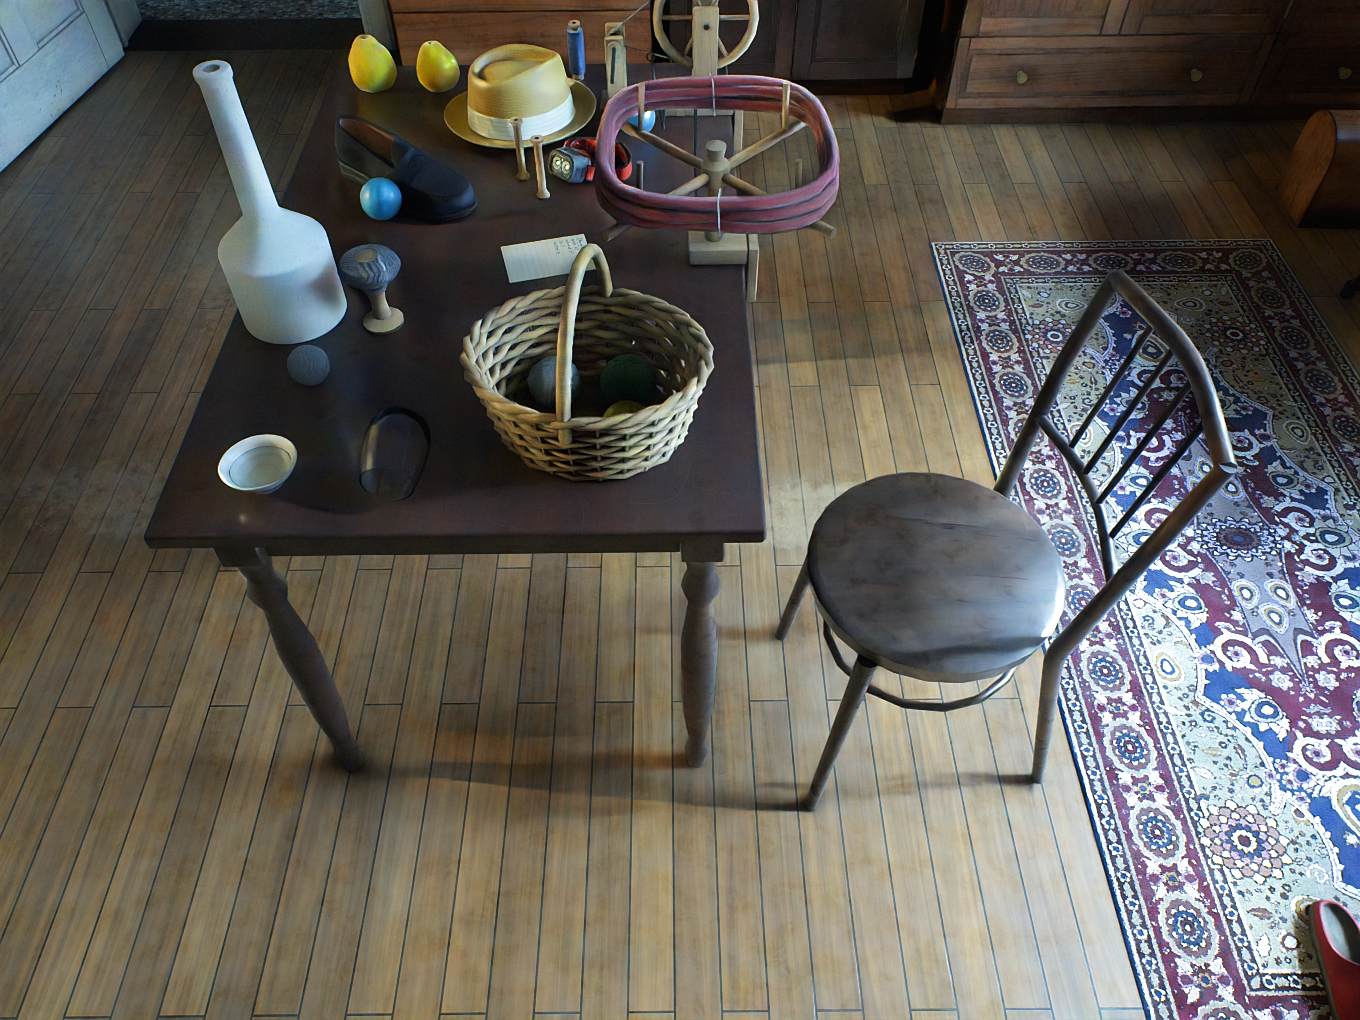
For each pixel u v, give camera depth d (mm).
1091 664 2091
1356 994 1637
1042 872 1826
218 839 1878
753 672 2093
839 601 1638
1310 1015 1667
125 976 1727
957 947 1745
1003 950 1741
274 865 1846
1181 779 1930
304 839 1877
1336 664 2086
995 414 2554
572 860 1847
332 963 1737
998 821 1887
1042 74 3263
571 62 2073
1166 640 2126
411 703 2055
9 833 1889
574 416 1467
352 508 1372
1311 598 2191
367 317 1609
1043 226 3069
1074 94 3319
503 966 1732
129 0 3890
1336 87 3302
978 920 1773
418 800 1923
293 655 1647
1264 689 2051
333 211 1814
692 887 1814
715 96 1688
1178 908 1778
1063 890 1805
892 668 1595
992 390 2610
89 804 1924
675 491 1386
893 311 2823
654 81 1672
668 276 1687
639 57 3356
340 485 1399
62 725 2030
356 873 1836
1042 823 1884
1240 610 2172
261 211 1472
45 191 3234
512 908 1793
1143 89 3303
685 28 3347
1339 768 1942
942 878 1820
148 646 2146
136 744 2002
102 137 3438
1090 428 2520
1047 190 3190
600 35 3302
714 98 1683
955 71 3253
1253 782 1925
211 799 1928
